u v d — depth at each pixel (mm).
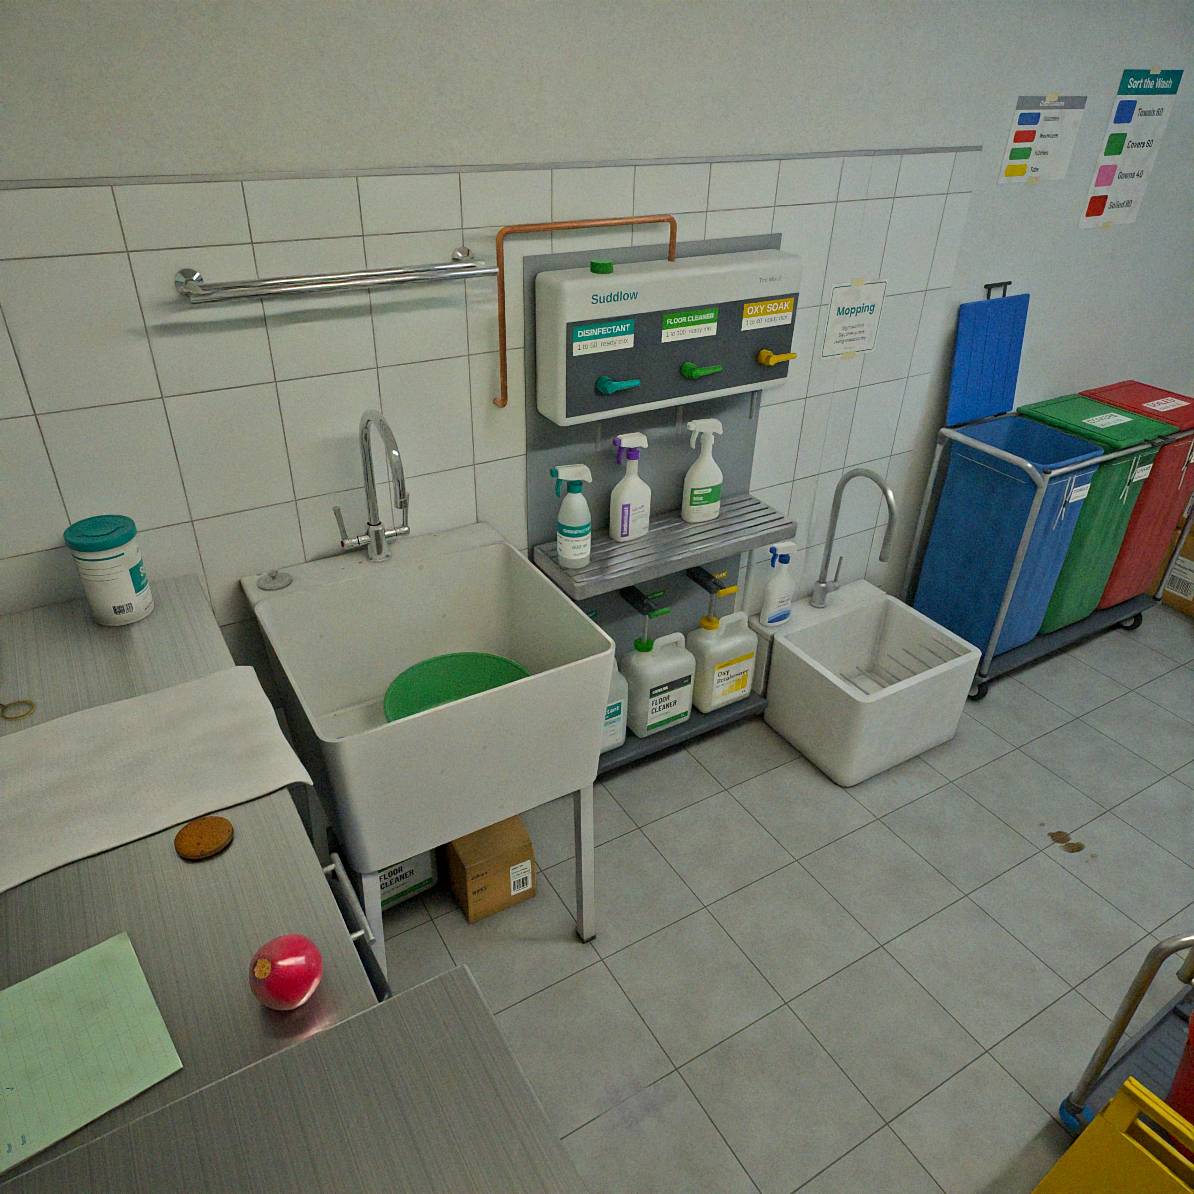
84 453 1591
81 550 1518
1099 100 2532
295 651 1847
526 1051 1885
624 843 2382
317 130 1551
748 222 2098
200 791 1257
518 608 2015
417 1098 806
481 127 1691
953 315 2634
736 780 2599
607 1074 1848
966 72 2236
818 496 2689
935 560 2900
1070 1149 1348
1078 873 2339
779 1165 1708
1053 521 2654
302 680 1883
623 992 2008
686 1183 1676
